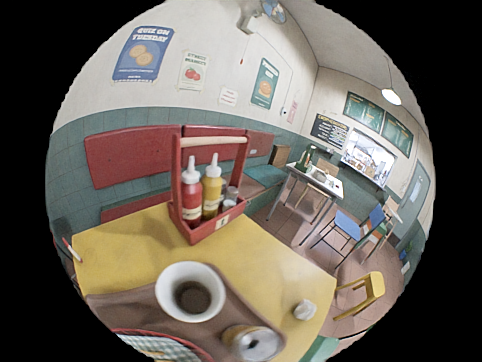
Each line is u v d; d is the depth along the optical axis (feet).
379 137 4.599
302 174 3.526
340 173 7.372
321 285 0.786
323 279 0.844
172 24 0.799
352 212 7.086
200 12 0.812
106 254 0.531
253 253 1.052
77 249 0.317
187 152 2.957
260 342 0.216
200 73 2.125
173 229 1.045
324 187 3.128
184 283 0.549
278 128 6.023
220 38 1.714
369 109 4.464
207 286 0.543
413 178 2.671
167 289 0.394
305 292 0.736
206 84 2.420
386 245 4.305
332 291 0.709
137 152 1.984
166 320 0.372
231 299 0.639
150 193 2.733
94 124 1.054
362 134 5.839
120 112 1.408
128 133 1.653
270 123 5.273
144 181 2.548
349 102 5.373
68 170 0.780
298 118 7.322
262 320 0.494
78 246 0.348
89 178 1.335
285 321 0.512
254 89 3.529
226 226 1.264
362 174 5.678
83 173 1.171
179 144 0.647
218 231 1.183
